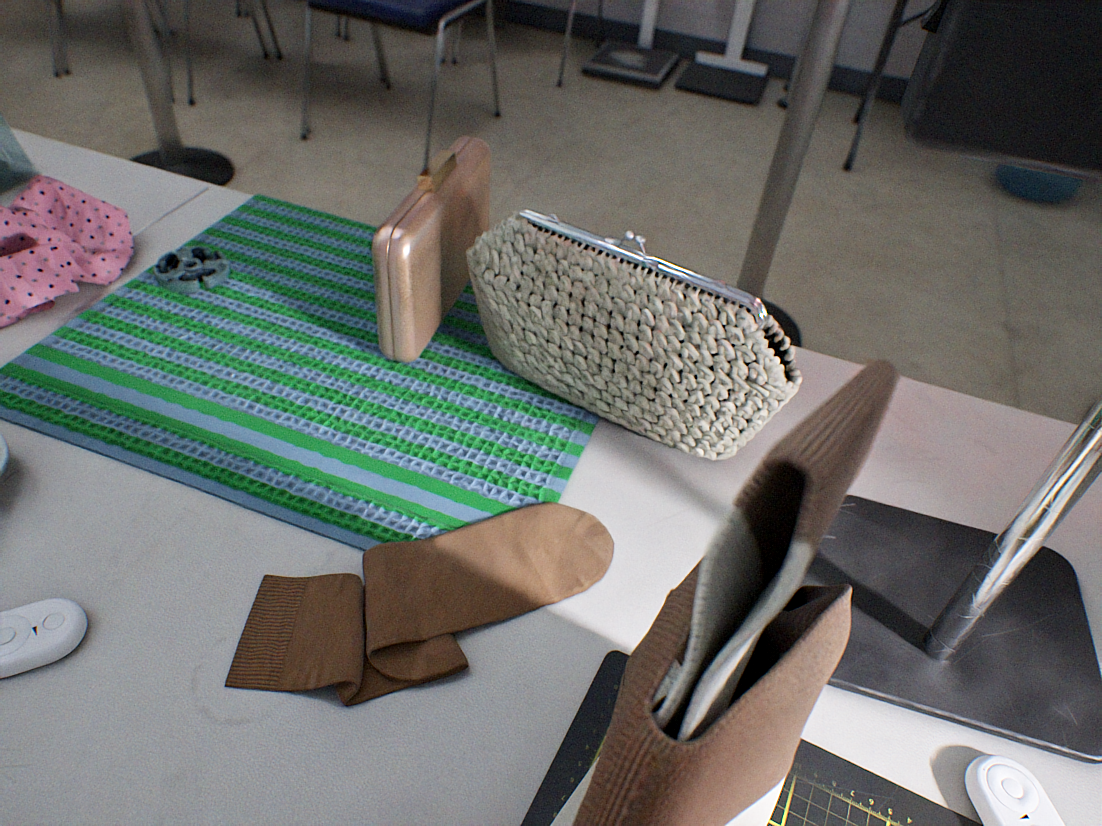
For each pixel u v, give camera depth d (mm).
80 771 405
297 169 2454
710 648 198
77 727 421
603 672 467
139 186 843
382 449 585
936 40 303
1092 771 449
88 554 501
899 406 675
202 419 592
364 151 2582
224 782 407
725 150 2818
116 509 529
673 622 233
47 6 2705
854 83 3319
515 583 505
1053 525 396
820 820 415
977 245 2449
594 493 574
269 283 727
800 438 159
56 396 598
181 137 2549
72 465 553
